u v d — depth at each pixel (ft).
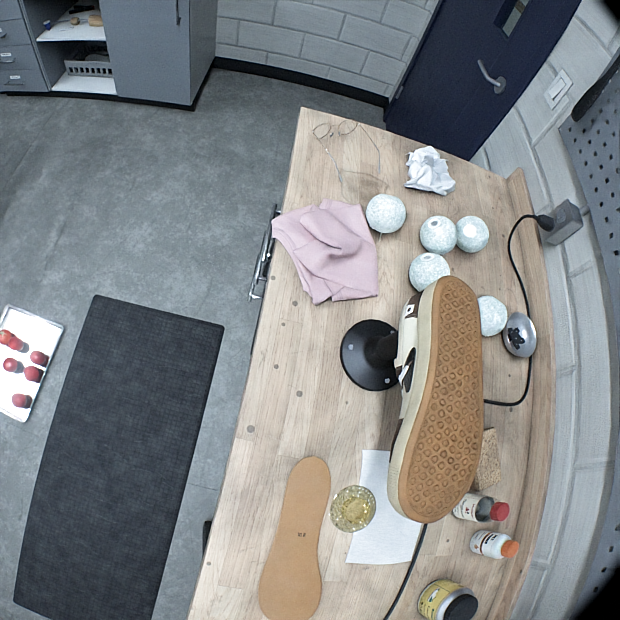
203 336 4.984
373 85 6.608
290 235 2.206
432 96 4.557
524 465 1.725
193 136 6.358
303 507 1.645
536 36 1.969
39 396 4.565
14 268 5.240
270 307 2.057
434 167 2.551
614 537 0.712
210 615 1.418
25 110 6.590
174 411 4.594
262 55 6.669
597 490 1.065
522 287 2.189
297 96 6.969
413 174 2.440
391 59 5.878
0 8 4.350
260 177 6.063
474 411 1.100
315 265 2.084
